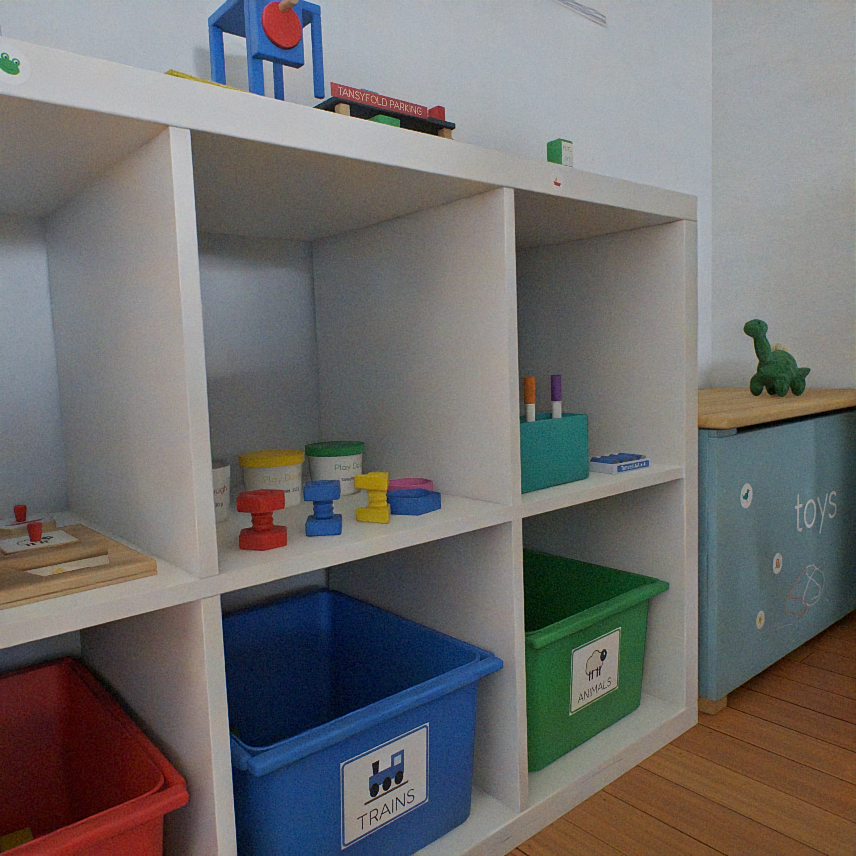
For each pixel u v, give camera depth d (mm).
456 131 1236
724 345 1804
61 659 826
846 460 1352
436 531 711
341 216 871
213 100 541
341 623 1010
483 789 859
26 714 793
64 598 519
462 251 805
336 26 1071
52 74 470
